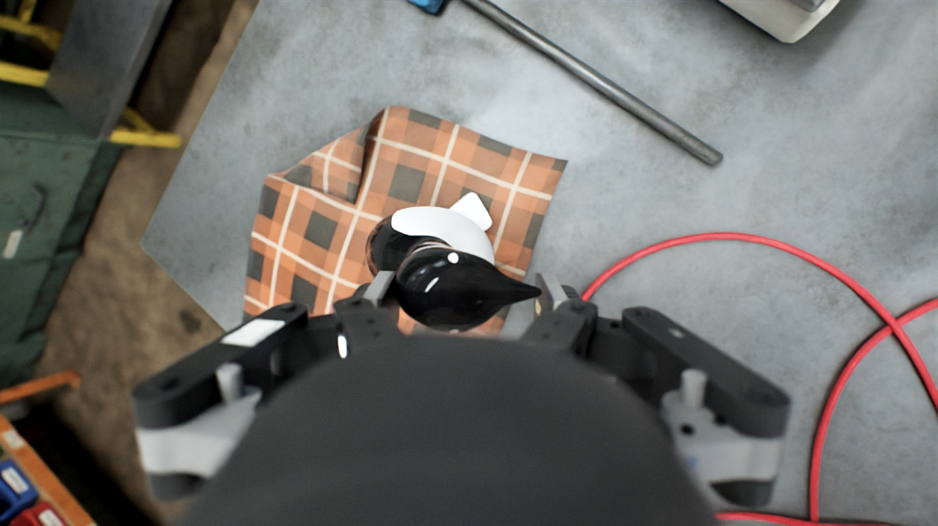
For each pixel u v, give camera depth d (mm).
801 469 275
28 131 1244
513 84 298
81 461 1788
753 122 262
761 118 260
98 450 1751
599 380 65
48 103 1401
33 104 1351
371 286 174
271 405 64
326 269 353
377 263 242
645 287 289
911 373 254
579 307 151
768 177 263
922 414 254
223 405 110
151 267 1561
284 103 348
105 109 1223
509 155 303
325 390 57
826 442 270
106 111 1222
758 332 274
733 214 270
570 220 298
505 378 55
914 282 248
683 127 273
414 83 317
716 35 262
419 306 169
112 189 1573
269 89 351
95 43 1207
